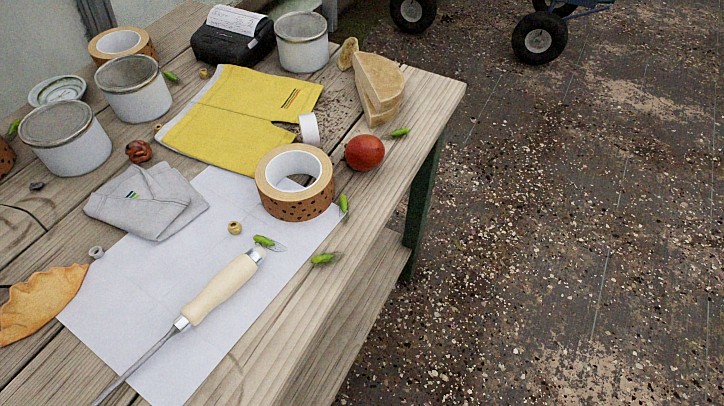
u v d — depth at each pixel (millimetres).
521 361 1210
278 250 576
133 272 557
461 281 1363
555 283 1360
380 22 2330
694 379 1179
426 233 1479
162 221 580
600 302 1320
